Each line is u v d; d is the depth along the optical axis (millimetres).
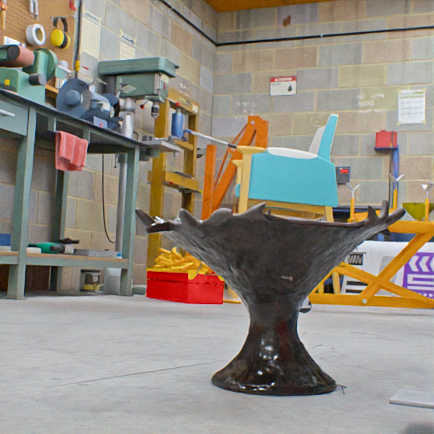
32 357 1336
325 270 1119
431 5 6009
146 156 4679
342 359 1549
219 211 997
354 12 6261
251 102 6560
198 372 1249
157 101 4691
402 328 2601
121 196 4698
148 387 1069
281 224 1016
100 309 2829
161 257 3976
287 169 4628
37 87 3387
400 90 6044
